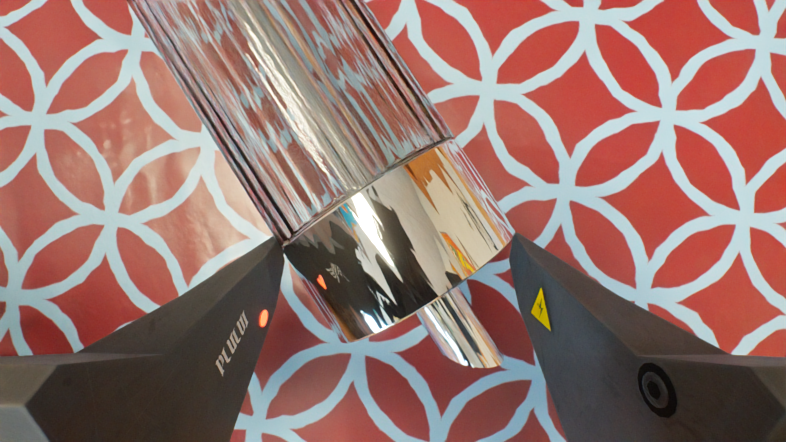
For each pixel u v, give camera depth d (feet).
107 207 0.536
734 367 0.170
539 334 0.349
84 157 0.537
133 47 0.539
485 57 0.530
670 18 0.528
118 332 0.259
